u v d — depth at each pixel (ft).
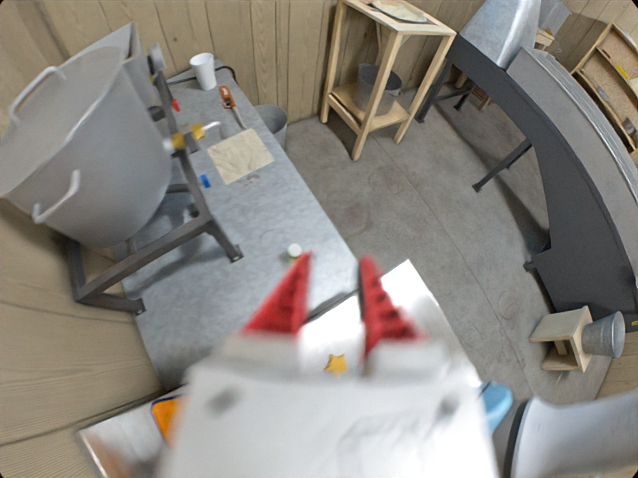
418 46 4.701
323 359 1.126
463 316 4.214
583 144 2.403
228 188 2.252
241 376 0.196
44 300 0.819
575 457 0.208
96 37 1.554
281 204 2.243
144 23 1.847
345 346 1.155
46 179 0.565
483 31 2.982
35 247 0.871
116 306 1.456
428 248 4.614
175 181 2.232
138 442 0.839
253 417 0.168
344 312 1.212
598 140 2.096
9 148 0.470
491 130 6.188
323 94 4.987
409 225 4.737
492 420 0.452
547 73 2.373
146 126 1.021
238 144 2.425
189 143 1.237
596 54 3.346
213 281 1.959
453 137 5.778
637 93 2.330
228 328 1.847
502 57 3.002
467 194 5.173
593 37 3.027
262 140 2.472
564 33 4.036
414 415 0.172
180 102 2.613
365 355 0.306
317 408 0.178
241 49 3.069
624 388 2.625
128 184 0.984
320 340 1.156
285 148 5.078
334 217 4.641
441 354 0.250
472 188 5.256
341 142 5.267
